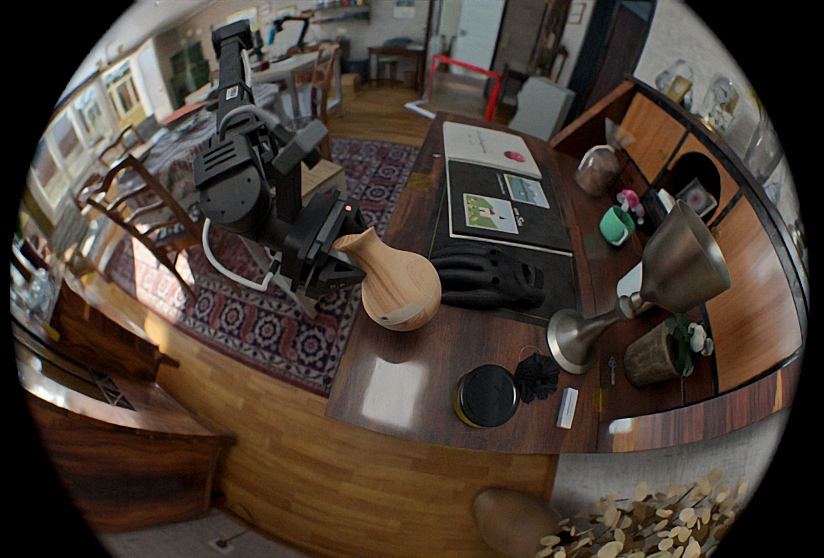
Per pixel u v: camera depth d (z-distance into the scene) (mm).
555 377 311
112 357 506
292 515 740
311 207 238
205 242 190
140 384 626
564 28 1121
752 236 114
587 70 1109
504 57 2400
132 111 2254
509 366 368
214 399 951
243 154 151
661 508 152
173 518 331
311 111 1340
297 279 233
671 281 160
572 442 306
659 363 274
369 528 756
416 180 561
